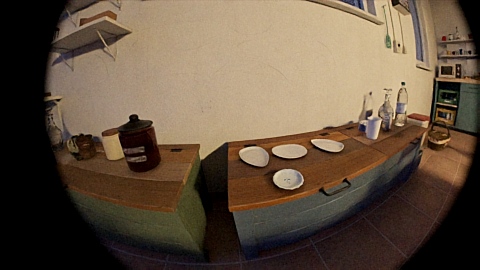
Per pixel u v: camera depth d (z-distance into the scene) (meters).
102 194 0.208
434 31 1.392
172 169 0.431
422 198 0.442
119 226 0.243
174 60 0.622
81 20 0.304
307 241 0.464
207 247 0.427
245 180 0.408
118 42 0.517
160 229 0.285
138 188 0.293
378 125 0.584
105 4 0.438
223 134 0.729
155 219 0.279
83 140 0.350
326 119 0.868
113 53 0.517
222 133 0.727
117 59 0.530
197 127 0.692
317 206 0.408
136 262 0.222
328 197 0.412
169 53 0.610
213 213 0.657
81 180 0.206
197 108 0.681
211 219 0.610
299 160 0.516
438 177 0.512
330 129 0.825
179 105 0.656
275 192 0.351
